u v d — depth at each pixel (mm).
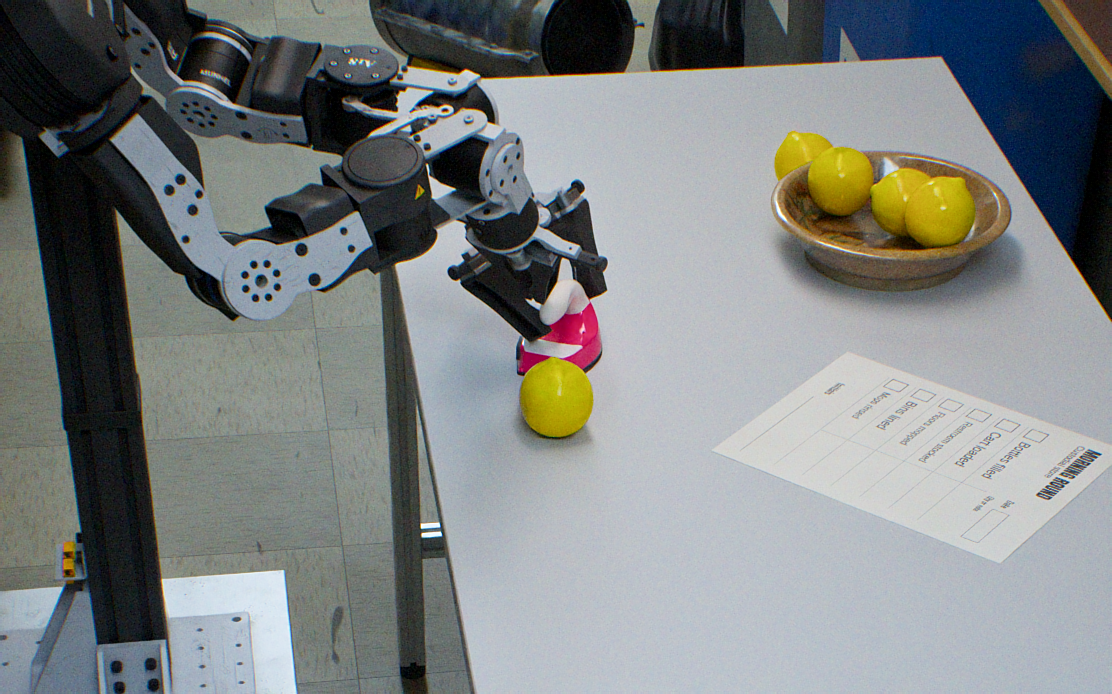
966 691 1827
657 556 1960
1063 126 3226
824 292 2324
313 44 2151
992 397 2175
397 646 3169
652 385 2177
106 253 2010
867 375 2199
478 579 1927
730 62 4373
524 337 2180
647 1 4927
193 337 3798
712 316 2281
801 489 2046
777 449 2094
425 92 2661
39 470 3481
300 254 1868
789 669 1843
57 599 2424
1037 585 1941
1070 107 3211
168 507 3415
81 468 2124
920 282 2327
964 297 2322
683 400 2157
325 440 3569
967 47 3133
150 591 2211
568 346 2178
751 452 2089
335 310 3882
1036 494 2047
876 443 2106
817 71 2734
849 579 1941
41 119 1767
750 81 2708
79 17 1733
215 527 3379
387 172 1897
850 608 1909
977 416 2147
